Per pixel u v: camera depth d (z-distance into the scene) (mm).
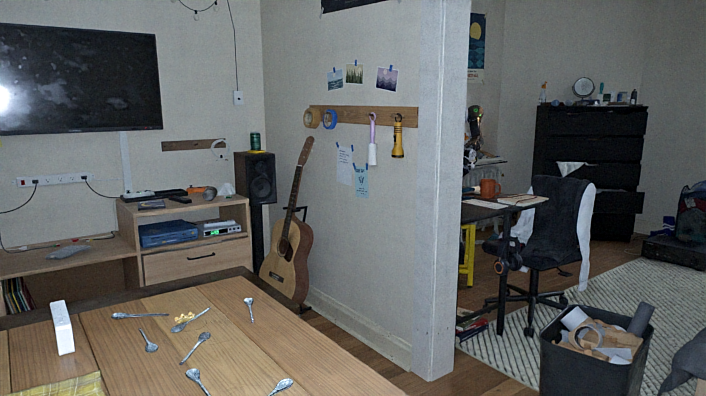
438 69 1896
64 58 2420
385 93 2201
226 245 2656
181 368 973
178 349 1047
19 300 2167
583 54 4478
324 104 2620
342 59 2434
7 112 2320
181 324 1146
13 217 2480
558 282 3374
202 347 1055
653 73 4362
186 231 2577
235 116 3101
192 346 1060
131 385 916
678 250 3641
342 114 2465
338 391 895
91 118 2537
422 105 1993
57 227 2606
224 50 2985
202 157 3018
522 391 2121
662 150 4384
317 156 2747
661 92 4330
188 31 2839
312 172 2815
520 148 4742
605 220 4244
